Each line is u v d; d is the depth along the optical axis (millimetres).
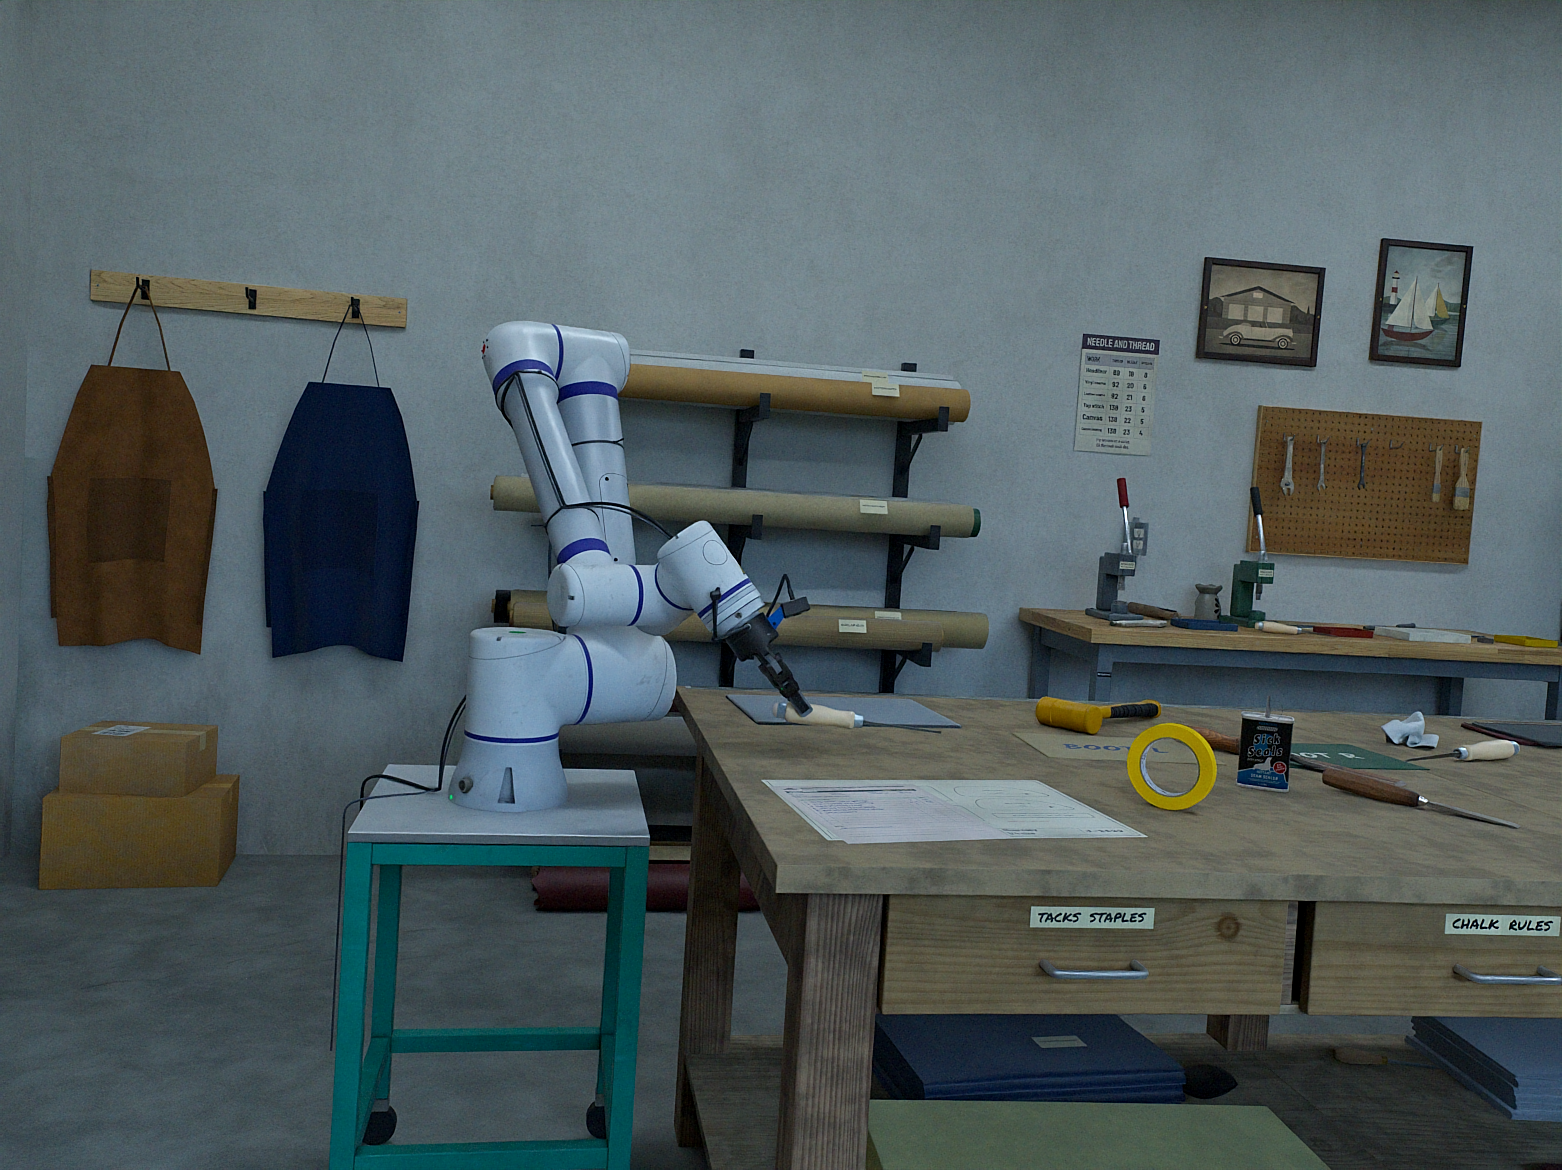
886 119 4391
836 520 4023
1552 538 4926
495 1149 2085
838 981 1501
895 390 4061
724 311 4341
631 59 4235
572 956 3486
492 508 4255
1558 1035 2716
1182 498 4666
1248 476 4703
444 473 4221
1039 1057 2384
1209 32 4564
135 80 3991
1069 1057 2392
